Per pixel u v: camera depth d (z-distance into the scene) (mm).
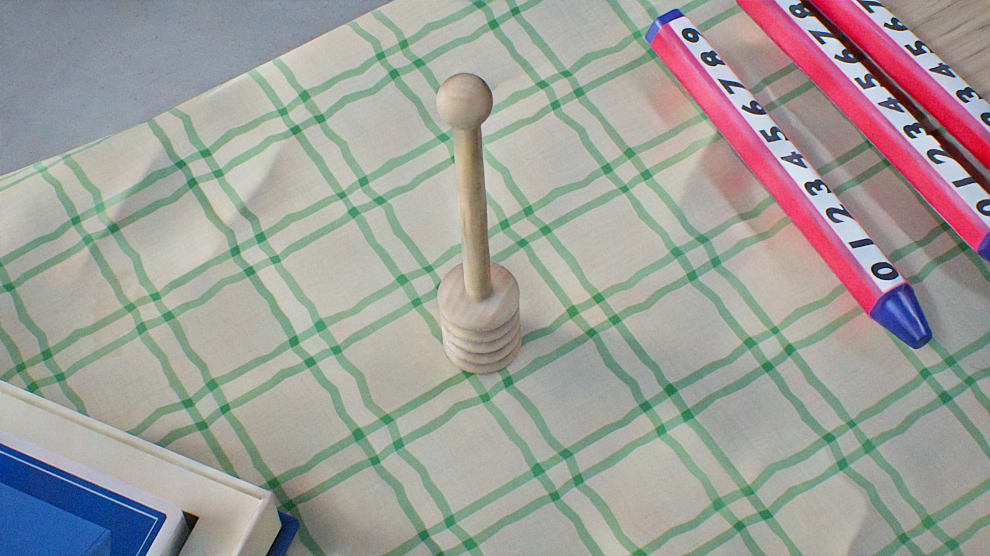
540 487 492
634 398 504
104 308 526
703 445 495
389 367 512
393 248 532
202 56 1660
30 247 537
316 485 495
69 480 472
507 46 566
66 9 1696
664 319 515
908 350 506
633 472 493
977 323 510
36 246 537
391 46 566
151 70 1655
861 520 482
